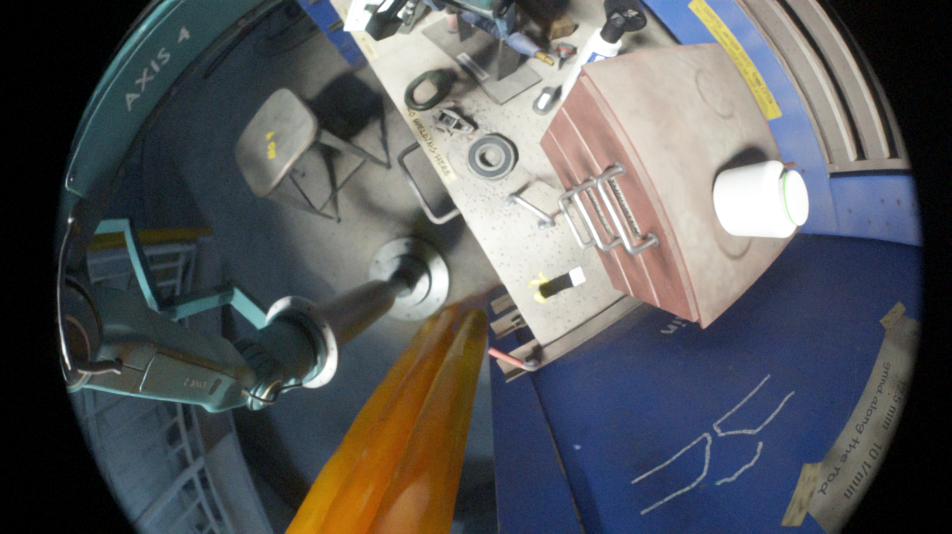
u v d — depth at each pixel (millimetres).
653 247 264
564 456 250
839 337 103
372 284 830
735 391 179
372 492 1542
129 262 968
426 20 392
